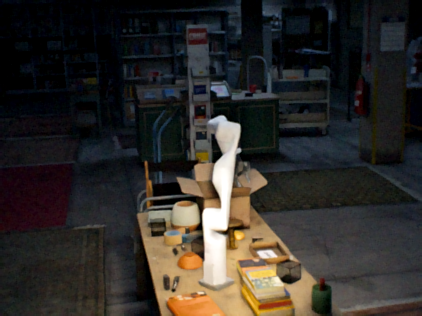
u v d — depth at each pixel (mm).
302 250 5023
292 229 5510
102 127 10803
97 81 16139
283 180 7088
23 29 15790
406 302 4080
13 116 12283
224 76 10953
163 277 2696
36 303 4227
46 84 15960
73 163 8228
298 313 2448
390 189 6611
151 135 7767
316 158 8095
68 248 5212
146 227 3488
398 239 5197
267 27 19676
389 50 7393
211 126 3070
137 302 4205
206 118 6238
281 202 6279
